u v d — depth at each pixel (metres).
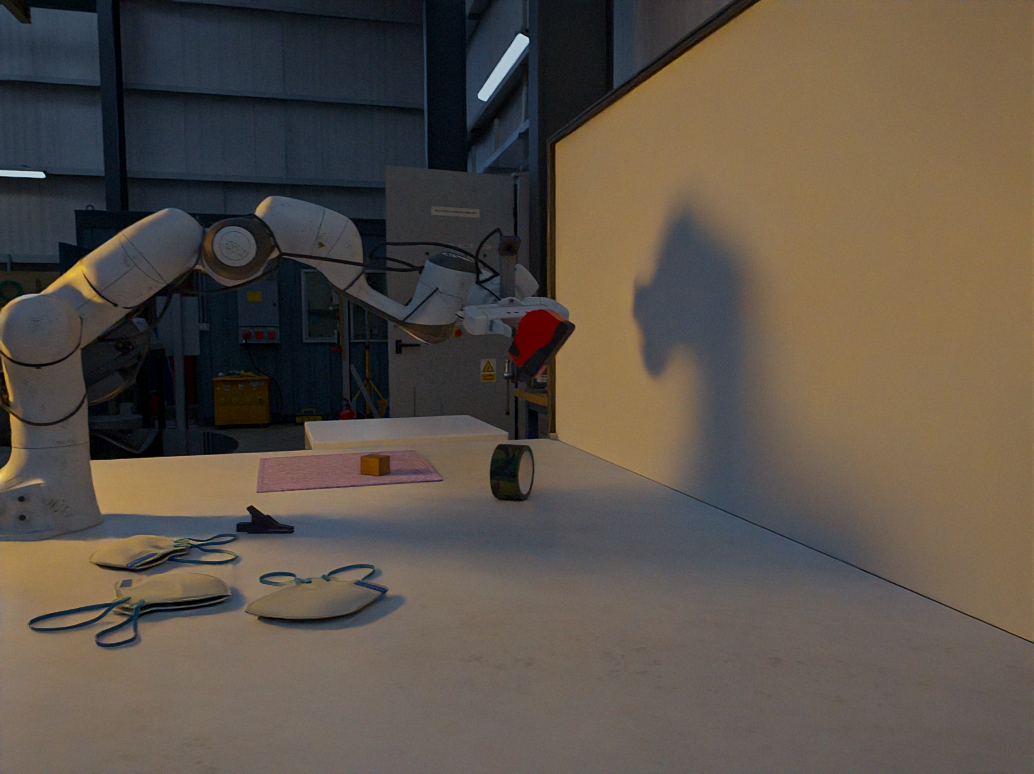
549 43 4.322
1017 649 0.772
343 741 0.606
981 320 0.837
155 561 1.060
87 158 11.068
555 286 2.196
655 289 1.591
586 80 4.394
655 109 1.569
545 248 4.408
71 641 0.802
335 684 0.703
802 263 1.129
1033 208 0.775
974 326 0.846
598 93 4.418
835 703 0.663
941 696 0.675
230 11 11.402
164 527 1.259
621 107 1.729
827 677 0.712
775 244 1.191
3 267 10.903
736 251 1.296
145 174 11.098
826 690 0.687
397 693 0.685
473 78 9.187
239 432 8.525
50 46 10.841
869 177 0.994
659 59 1.512
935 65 0.888
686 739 0.607
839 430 1.061
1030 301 0.781
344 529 1.242
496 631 0.823
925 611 0.876
